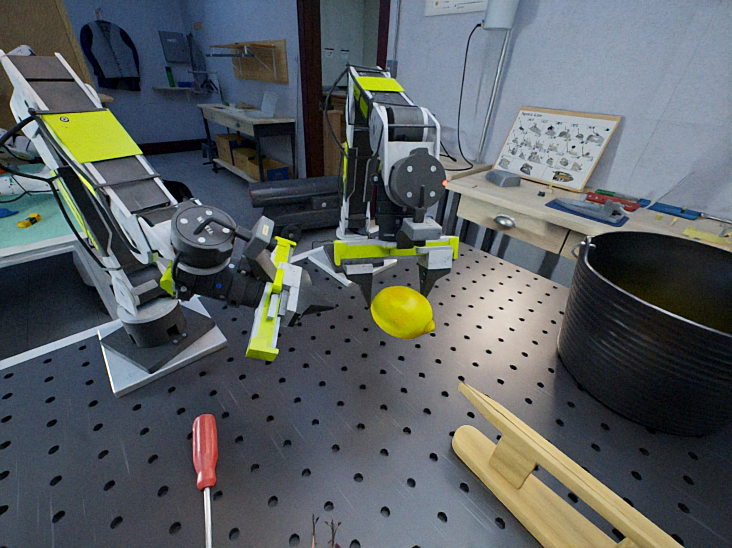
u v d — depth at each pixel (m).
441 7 1.728
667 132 1.239
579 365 0.555
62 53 2.304
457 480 0.429
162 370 0.543
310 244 2.670
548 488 0.406
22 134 2.345
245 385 0.542
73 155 0.354
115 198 0.359
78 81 0.399
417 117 0.393
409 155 0.360
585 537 0.364
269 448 0.455
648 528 0.297
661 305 0.638
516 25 1.498
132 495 0.398
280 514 0.388
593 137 1.360
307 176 3.349
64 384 0.529
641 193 1.358
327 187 2.664
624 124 1.326
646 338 0.433
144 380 0.528
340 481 0.422
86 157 0.360
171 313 0.565
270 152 3.832
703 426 0.465
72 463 0.427
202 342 0.600
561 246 1.200
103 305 1.736
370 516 0.390
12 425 0.467
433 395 0.541
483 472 0.420
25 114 0.386
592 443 0.481
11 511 0.379
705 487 0.435
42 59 0.386
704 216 1.195
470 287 0.823
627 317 0.445
